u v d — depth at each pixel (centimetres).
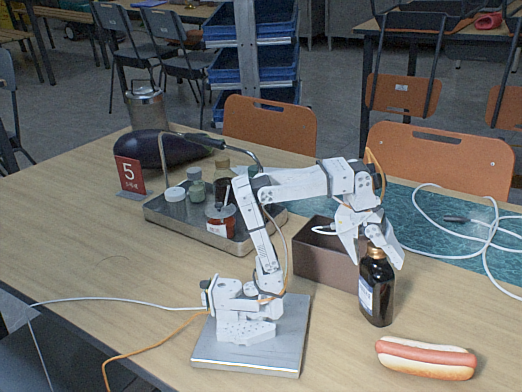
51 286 96.1
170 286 93.2
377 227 72.2
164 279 95.1
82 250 105.6
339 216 73.9
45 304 91.9
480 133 322.6
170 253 102.3
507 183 123.6
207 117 384.5
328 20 514.6
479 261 93.8
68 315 88.8
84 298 91.8
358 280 85.6
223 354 76.1
